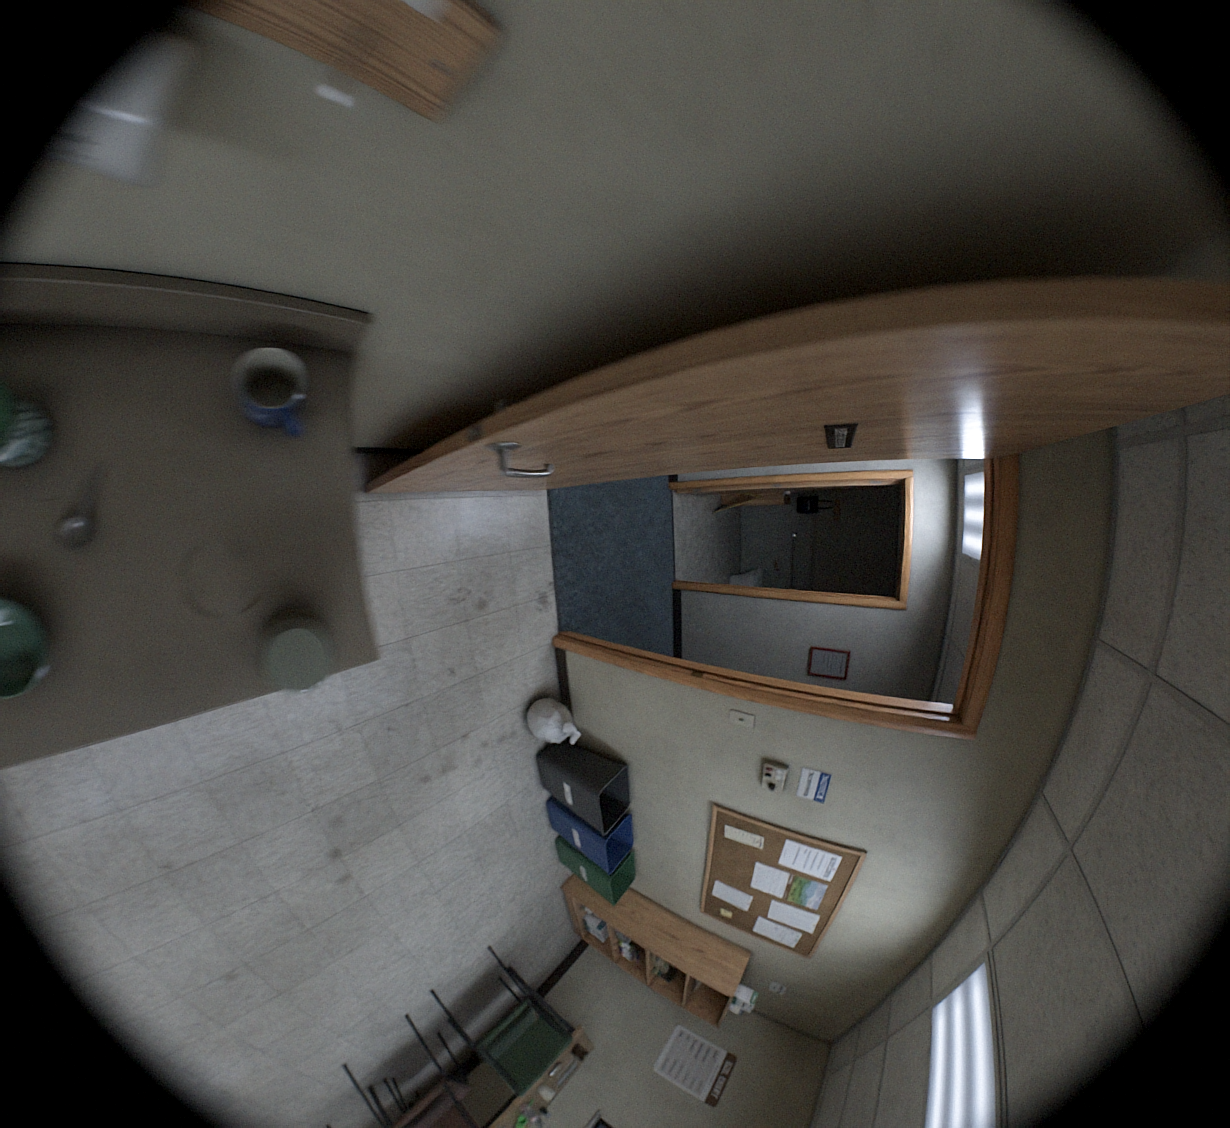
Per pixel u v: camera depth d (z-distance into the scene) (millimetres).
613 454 784
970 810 750
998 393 259
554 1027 947
